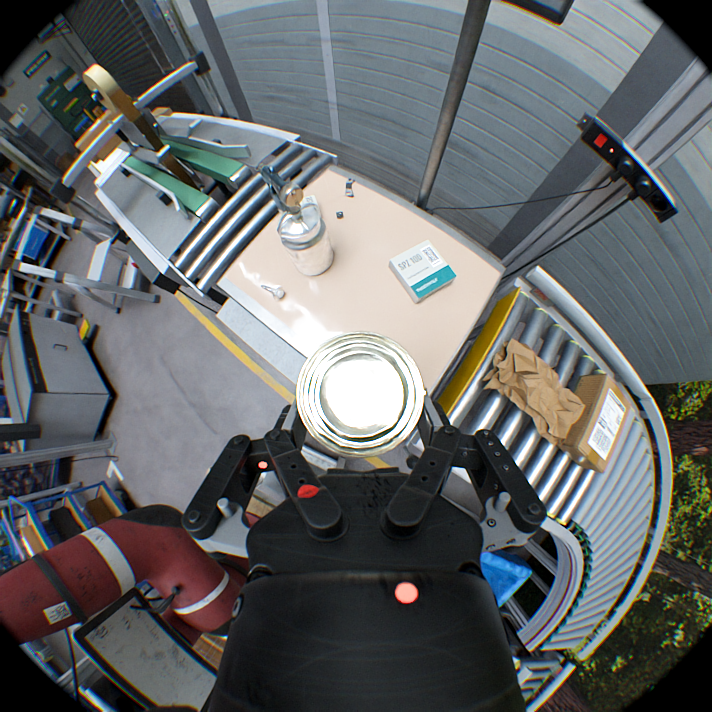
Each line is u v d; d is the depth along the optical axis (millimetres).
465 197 1208
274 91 1079
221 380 1377
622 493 446
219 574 271
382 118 1004
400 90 776
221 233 593
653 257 555
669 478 349
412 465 437
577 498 450
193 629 189
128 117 350
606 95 249
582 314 445
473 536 61
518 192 931
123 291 1197
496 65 430
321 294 554
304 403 142
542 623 413
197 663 134
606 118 321
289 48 694
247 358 1391
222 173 630
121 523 199
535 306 566
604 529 431
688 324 527
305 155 630
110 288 1105
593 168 530
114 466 1291
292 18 482
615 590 349
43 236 1222
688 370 630
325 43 622
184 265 602
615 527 412
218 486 81
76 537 124
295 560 57
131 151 511
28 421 577
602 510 437
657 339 780
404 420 142
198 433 1332
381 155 1289
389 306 546
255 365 1384
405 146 1119
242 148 581
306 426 137
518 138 678
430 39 449
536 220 989
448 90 260
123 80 991
